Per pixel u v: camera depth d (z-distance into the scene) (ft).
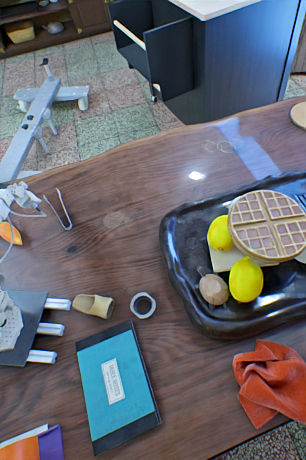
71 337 2.317
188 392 2.044
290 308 2.143
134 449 1.887
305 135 3.444
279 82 6.391
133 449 1.887
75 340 2.302
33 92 8.009
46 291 2.558
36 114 7.134
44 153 7.238
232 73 5.500
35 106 7.336
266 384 2.011
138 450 1.883
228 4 4.455
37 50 10.494
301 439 3.725
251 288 2.088
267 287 2.290
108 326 2.346
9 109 8.467
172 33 4.731
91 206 3.069
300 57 7.945
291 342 2.178
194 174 3.219
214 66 5.167
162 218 2.734
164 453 1.864
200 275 2.390
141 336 2.283
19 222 3.018
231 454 3.690
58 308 2.431
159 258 2.663
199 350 2.194
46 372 2.185
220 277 2.317
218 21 4.606
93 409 1.994
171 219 2.688
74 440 1.937
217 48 4.942
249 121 3.662
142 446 1.893
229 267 2.339
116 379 2.087
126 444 1.905
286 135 3.467
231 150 3.390
